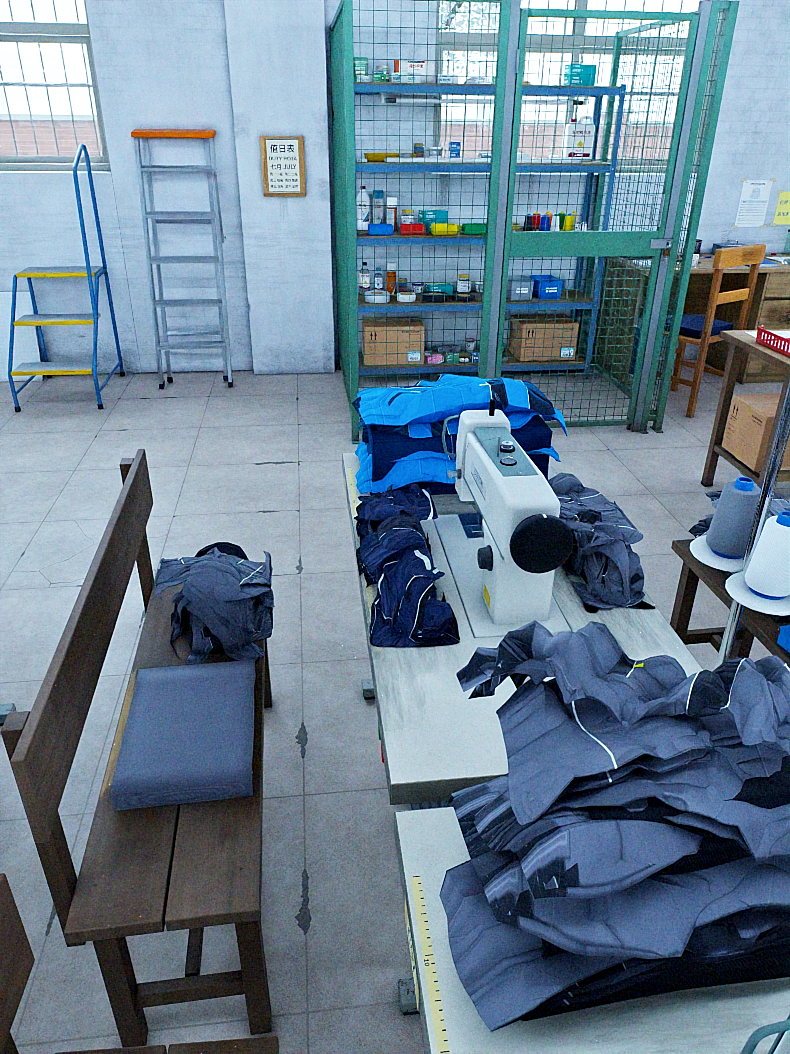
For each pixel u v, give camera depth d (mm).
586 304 5036
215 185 4544
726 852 742
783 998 806
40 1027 1488
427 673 1274
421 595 1345
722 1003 801
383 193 4953
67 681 1219
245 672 1672
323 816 1944
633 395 4275
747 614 1966
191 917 1208
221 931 1667
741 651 2437
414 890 915
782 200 5275
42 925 1675
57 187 4716
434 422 1838
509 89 3491
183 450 4076
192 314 5165
